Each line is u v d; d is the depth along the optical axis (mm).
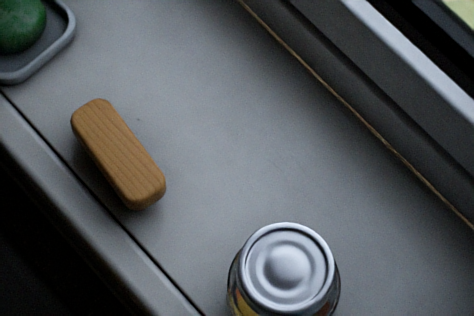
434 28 864
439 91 850
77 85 991
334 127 975
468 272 924
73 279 1149
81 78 994
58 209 950
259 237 830
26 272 1148
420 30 865
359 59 918
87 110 944
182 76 994
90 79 994
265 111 981
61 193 952
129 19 1017
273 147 968
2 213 1177
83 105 947
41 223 1173
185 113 981
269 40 1008
